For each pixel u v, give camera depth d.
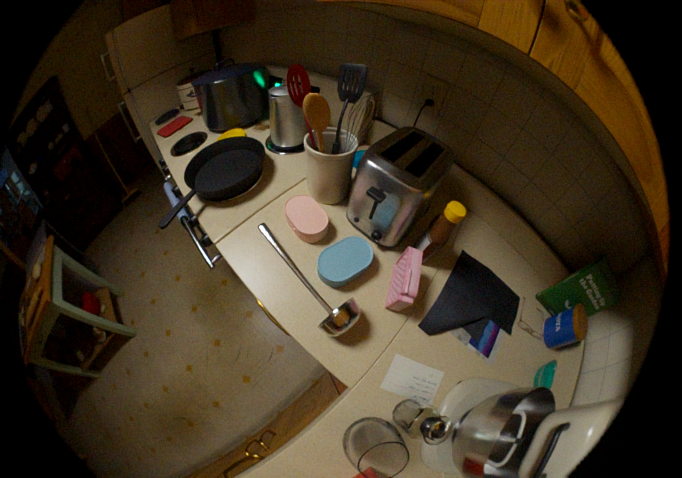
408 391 0.298
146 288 1.159
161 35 0.500
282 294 0.396
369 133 0.670
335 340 0.354
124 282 1.140
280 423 0.574
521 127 0.316
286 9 0.471
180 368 0.908
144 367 0.831
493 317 0.375
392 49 0.419
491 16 0.086
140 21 0.310
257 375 0.981
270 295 0.392
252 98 0.643
